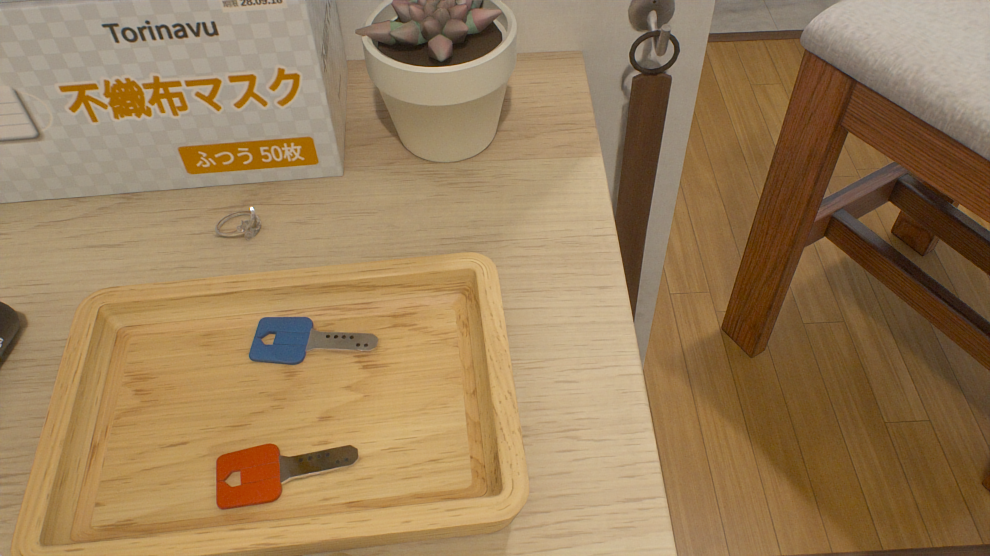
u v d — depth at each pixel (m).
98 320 0.328
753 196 1.682
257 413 0.310
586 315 0.349
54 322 0.352
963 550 1.194
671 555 0.281
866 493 1.258
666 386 1.390
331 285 0.337
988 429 1.324
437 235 0.381
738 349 1.436
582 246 0.375
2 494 0.300
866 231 1.284
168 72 0.354
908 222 1.559
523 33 0.466
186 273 0.369
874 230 1.614
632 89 0.468
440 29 0.369
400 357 0.326
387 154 0.418
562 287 0.359
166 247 0.379
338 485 0.290
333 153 0.396
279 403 0.313
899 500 1.249
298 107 0.374
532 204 0.393
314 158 0.398
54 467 0.283
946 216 1.309
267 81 0.362
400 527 0.266
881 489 1.261
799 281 1.534
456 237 0.380
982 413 1.344
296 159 0.397
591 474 0.301
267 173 0.402
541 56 0.471
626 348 0.337
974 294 1.505
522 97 0.447
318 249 0.377
